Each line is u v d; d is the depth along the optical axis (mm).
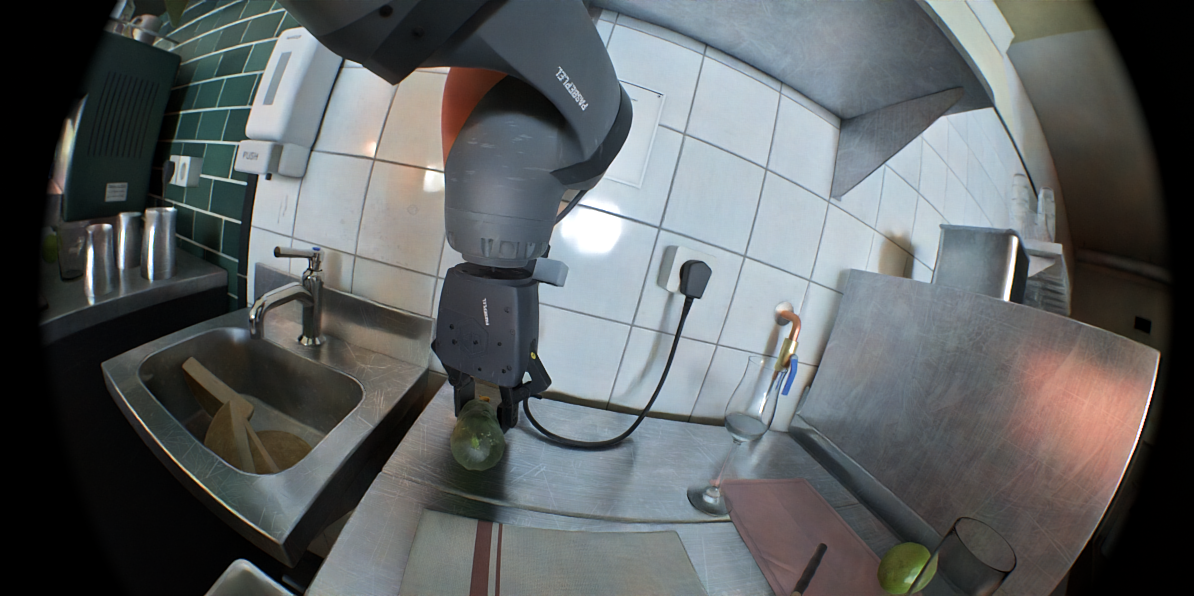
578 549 214
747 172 470
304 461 195
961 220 565
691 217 472
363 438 263
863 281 473
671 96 434
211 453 128
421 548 166
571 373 495
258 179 358
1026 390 156
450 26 99
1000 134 552
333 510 202
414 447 274
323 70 310
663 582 194
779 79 439
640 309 489
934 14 156
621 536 237
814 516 297
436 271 441
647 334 498
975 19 457
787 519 291
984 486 171
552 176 245
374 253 422
